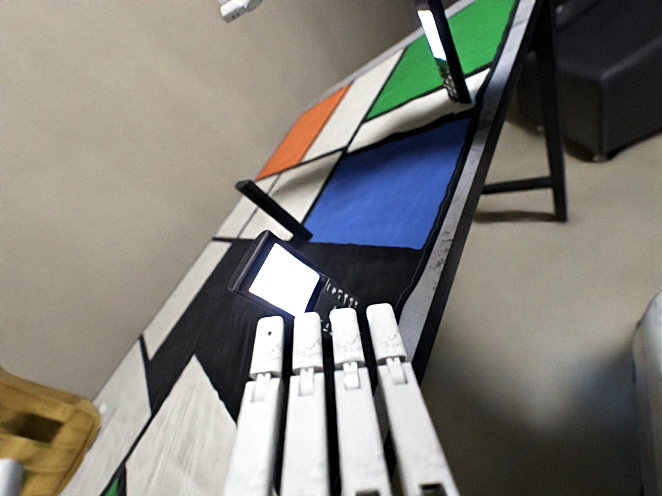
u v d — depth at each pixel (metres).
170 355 0.459
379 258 0.259
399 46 0.631
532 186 0.794
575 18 0.892
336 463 0.175
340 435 0.089
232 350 0.338
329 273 0.298
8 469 0.089
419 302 0.204
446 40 0.260
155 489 0.280
